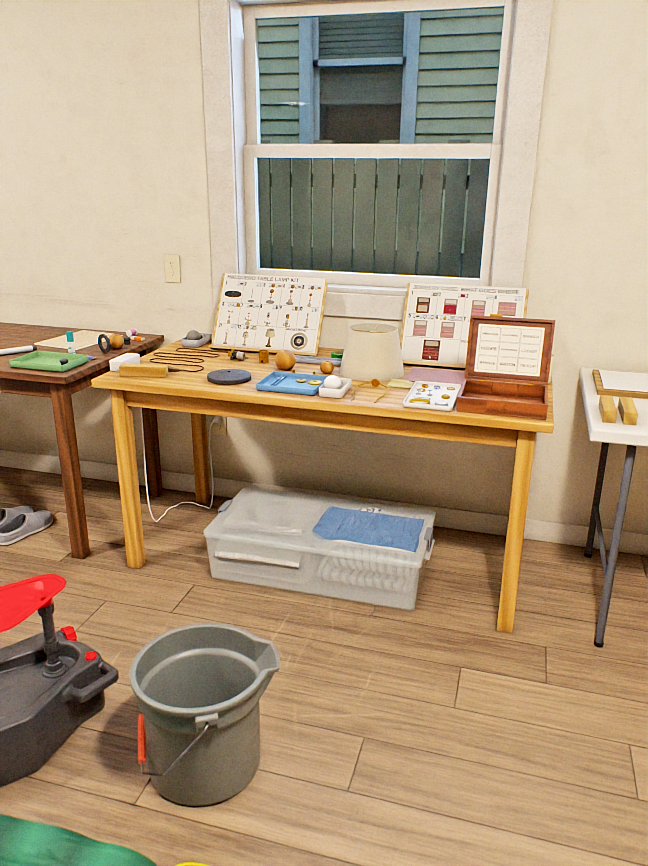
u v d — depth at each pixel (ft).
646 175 7.778
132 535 8.572
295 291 9.045
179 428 10.534
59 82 9.280
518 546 7.218
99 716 6.384
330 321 9.330
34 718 5.634
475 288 8.487
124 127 9.237
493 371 7.413
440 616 7.857
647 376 7.957
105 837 5.242
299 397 7.309
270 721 6.341
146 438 10.342
